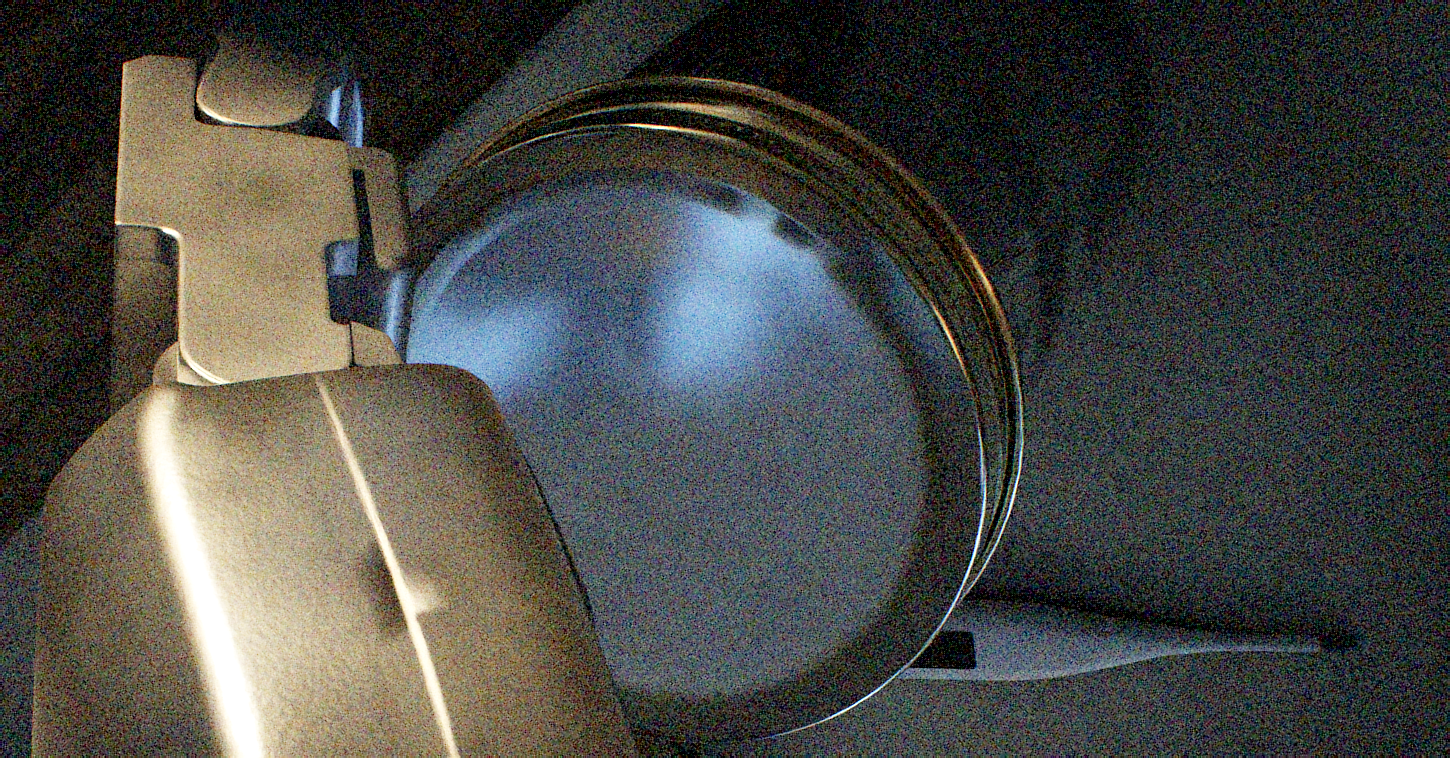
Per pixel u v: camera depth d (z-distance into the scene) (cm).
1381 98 41.4
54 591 17.8
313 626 15.7
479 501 17.0
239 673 15.4
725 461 29.8
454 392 18.0
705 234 28.4
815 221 27.7
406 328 21.0
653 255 28.8
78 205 162.8
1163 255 44.2
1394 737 47.1
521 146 28.7
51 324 168.7
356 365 19.1
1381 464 44.5
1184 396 45.3
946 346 27.8
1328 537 45.6
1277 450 45.2
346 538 16.4
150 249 20.0
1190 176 43.3
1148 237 44.1
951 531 29.0
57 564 17.8
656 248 28.8
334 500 16.7
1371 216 42.4
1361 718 47.1
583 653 16.3
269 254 19.7
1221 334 44.5
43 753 18.9
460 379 18.2
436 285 30.2
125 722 16.2
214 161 21.0
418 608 16.0
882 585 29.8
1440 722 46.5
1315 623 46.5
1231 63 42.1
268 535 16.3
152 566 16.4
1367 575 45.7
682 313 29.0
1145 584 47.5
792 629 30.6
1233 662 47.6
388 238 20.8
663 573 31.0
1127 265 44.6
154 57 22.6
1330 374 44.1
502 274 29.8
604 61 46.7
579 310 29.6
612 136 28.2
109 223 162.5
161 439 17.0
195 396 17.4
